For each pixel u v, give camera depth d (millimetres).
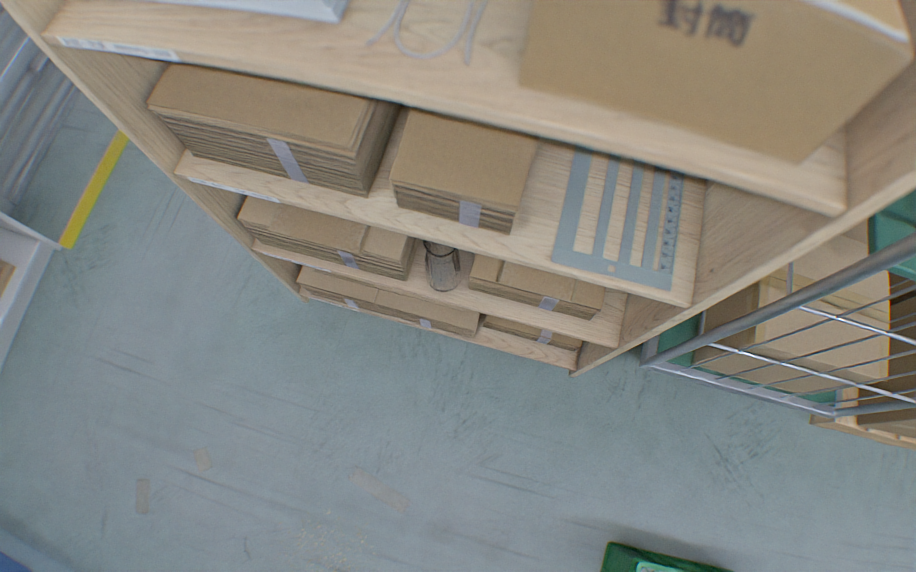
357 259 1012
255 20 455
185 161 778
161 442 1418
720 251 645
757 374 1190
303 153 670
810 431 1403
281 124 629
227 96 645
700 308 689
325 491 1378
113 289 1562
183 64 664
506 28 446
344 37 446
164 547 1330
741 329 848
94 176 1691
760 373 1174
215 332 1516
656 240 727
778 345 985
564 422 1426
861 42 272
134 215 1640
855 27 265
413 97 431
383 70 433
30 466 1393
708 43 322
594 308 959
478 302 1056
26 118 1608
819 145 373
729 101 365
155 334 1516
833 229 418
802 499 1346
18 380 1473
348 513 1360
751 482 1366
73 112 1782
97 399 1456
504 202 645
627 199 747
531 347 1390
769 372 1145
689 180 757
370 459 1402
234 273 1572
